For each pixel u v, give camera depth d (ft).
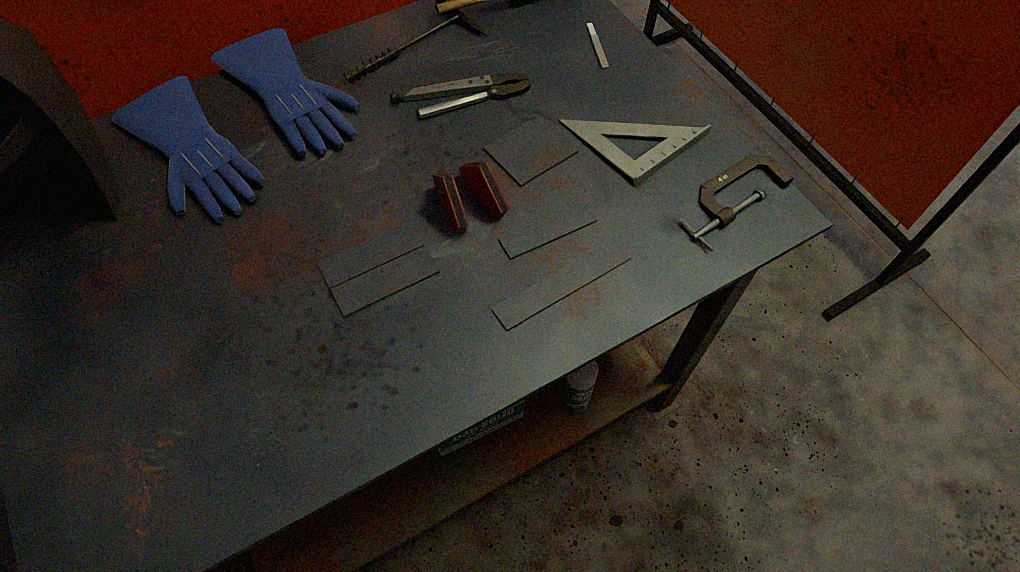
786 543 5.246
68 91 2.852
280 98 3.590
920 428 5.755
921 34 4.934
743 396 5.878
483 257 3.209
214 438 2.727
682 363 4.902
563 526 5.283
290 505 2.600
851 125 5.902
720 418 5.770
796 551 5.216
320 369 2.896
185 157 3.370
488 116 3.678
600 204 3.388
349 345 2.958
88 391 2.814
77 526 2.530
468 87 3.727
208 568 2.475
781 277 6.518
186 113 3.530
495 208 3.248
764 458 5.596
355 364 2.912
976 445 5.683
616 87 3.819
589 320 3.050
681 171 3.512
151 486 2.619
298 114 3.535
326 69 3.842
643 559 5.167
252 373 2.878
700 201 3.372
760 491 5.454
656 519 5.325
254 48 3.806
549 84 3.817
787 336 6.190
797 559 5.185
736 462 5.575
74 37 4.156
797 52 6.091
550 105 3.732
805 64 6.072
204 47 4.690
